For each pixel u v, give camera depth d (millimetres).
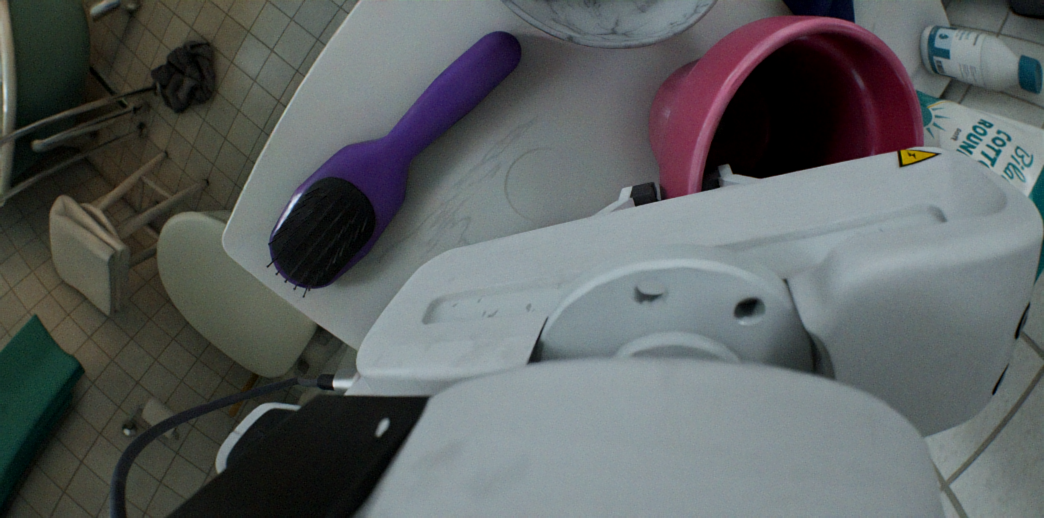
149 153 1022
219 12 853
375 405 50
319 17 906
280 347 841
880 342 51
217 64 927
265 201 263
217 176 1088
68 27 516
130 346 839
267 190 259
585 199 273
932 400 51
